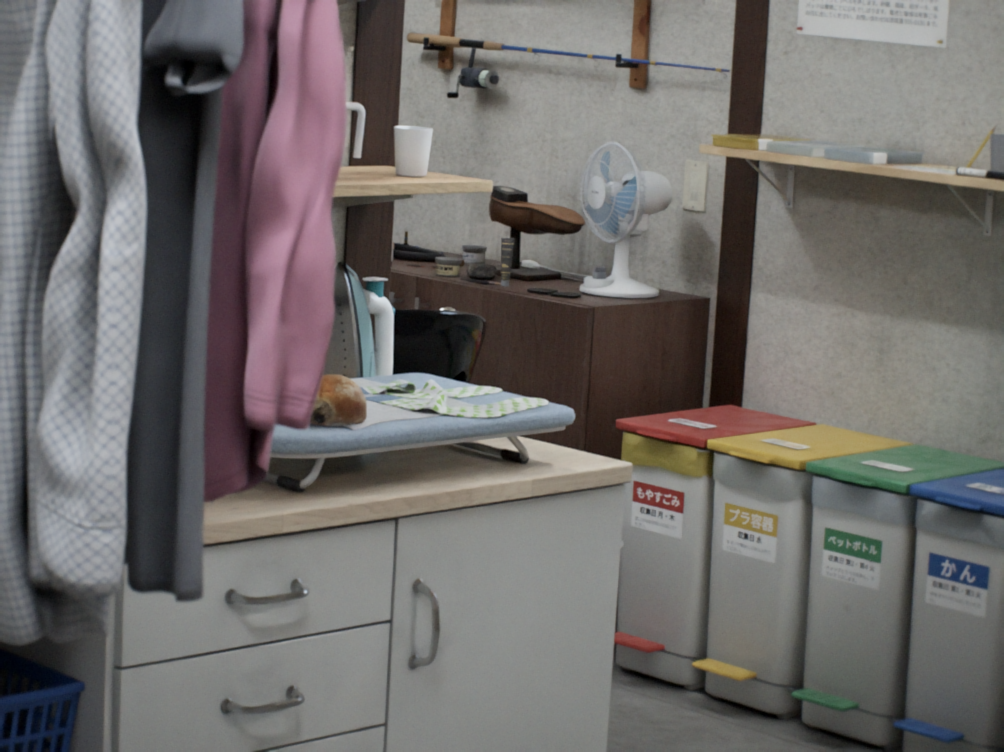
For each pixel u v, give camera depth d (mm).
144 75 2028
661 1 6043
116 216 1937
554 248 6348
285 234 2071
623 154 6160
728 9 5892
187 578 2054
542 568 3651
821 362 5747
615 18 6155
